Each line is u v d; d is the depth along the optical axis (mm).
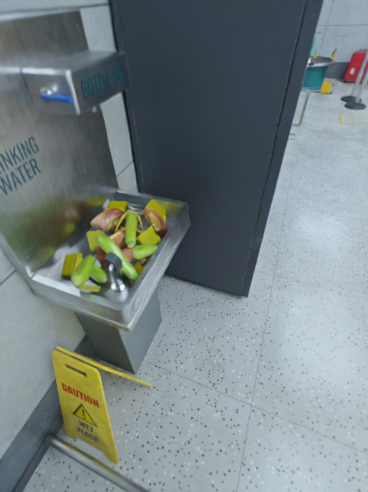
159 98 1088
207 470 1154
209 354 1521
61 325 1128
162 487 1121
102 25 949
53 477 1162
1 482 1009
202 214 1402
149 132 1207
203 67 953
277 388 1375
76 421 1143
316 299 1751
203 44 908
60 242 932
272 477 1127
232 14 827
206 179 1253
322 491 1088
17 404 992
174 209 1132
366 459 1154
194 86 1006
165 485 1125
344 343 1529
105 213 1012
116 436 1259
